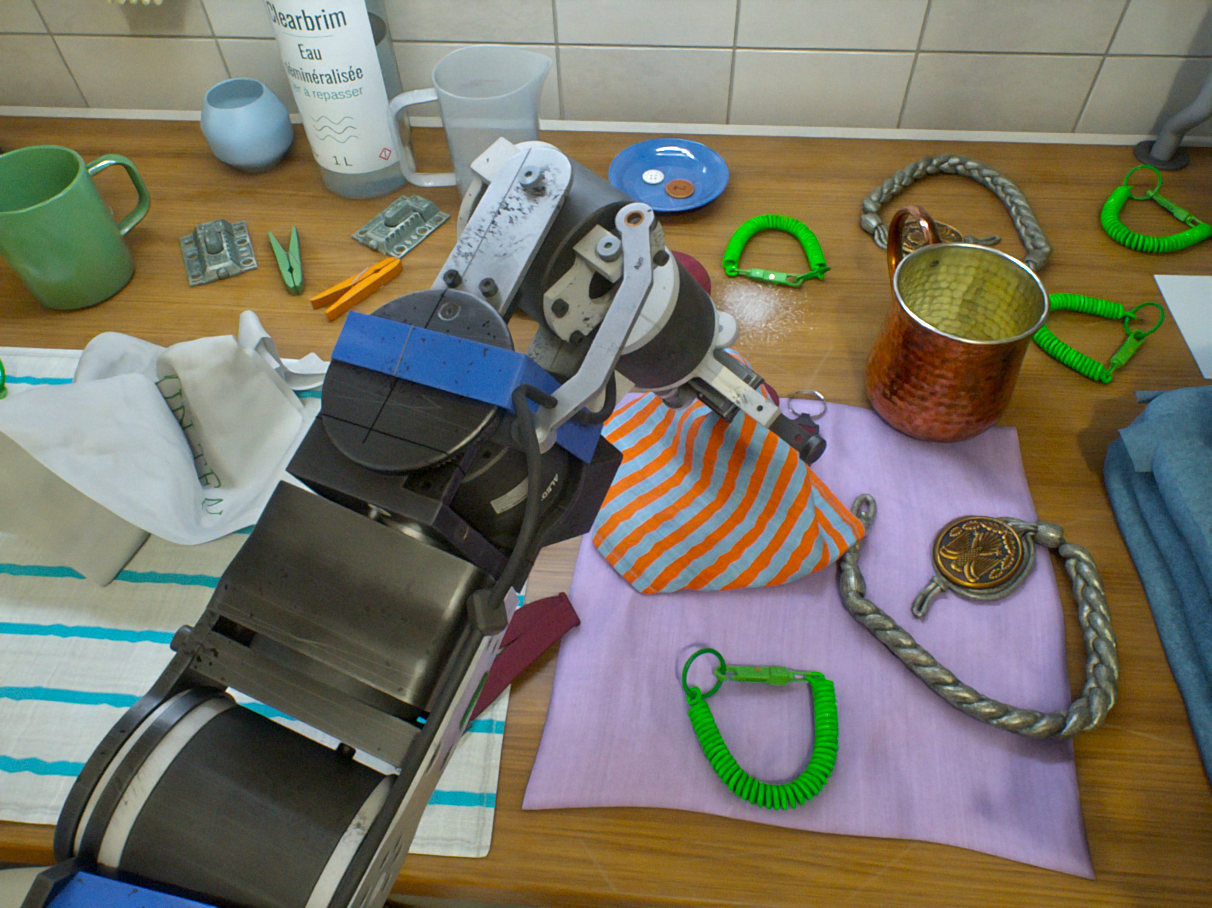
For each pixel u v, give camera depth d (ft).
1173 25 2.320
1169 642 1.595
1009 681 1.568
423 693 0.816
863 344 2.098
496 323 0.894
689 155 2.521
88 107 2.781
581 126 2.675
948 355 1.704
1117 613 1.654
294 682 0.866
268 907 0.763
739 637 1.637
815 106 2.576
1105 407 1.962
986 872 1.386
